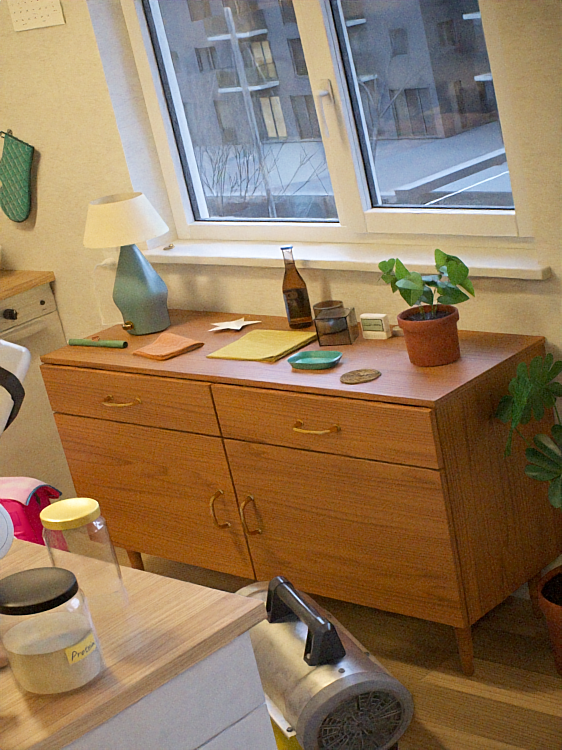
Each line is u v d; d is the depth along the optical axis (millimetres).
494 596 3079
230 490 3341
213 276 3720
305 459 3115
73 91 3752
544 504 3171
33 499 3809
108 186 3835
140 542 3690
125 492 3632
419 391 2867
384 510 3019
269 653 2860
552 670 3129
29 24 3733
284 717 2777
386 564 3092
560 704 2990
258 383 3127
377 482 2995
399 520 3002
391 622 3491
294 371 3139
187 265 3768
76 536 4374
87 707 1720
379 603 3166
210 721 1900
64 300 4199
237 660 1920
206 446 3327
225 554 3467
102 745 1764
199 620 1890
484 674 3172
